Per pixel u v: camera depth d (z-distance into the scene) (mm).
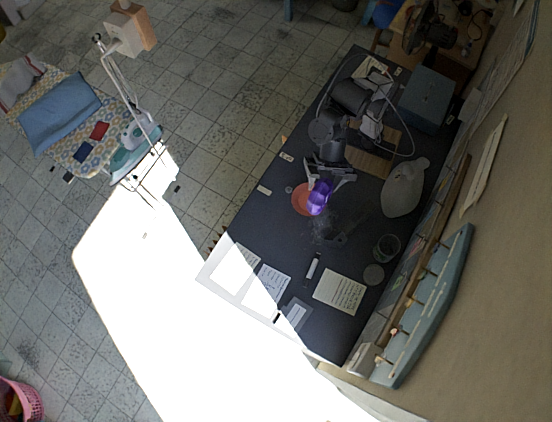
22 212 2325
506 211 501
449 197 910
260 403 1948
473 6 1771
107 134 1503
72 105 1542
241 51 2740
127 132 1349
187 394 1959
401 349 610
